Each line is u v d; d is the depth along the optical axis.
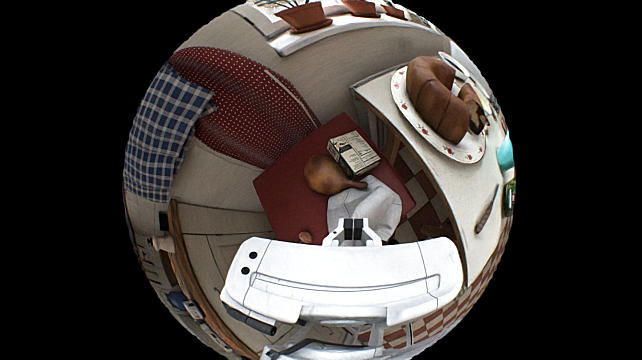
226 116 0.292
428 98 0.166
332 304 0.072
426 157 0.228
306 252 0.113
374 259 0.098
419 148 0.235
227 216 0.699
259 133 0.420
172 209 0.355
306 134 0.500
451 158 0.187
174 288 0.301
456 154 0.184
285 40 0.232
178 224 0.356
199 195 0.507
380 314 0.053
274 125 0.440
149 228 0.302
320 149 0.451
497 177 0.121
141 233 0.216
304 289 0.085
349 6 0.132
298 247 0.119
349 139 0.372
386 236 0.337
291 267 0.101
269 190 0.487
